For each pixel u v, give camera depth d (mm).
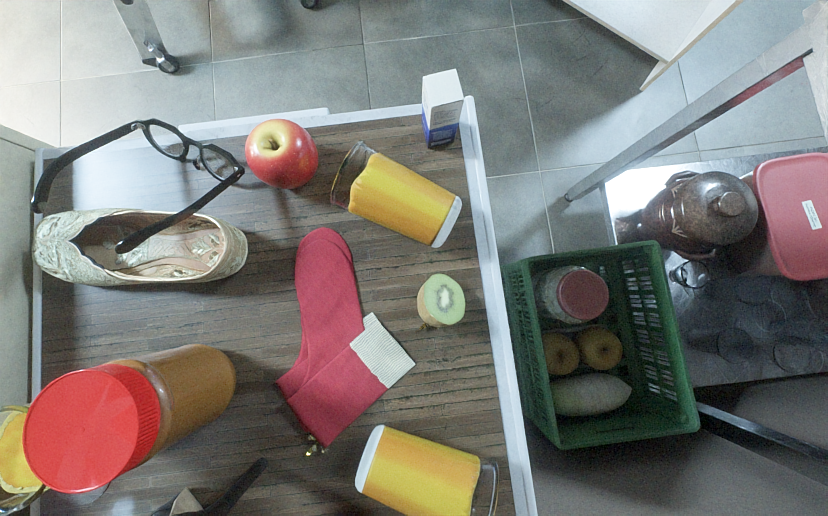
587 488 662
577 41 1378
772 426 811
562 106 1345
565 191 1304
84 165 434
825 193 928
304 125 438
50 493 387
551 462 772
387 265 414
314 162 391
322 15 1405
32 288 434
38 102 1372
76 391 255
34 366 404
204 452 391
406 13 1402
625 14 1214
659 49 1196
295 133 369
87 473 248
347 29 1396
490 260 414
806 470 565
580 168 1314
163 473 388
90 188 430
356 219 421
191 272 401
